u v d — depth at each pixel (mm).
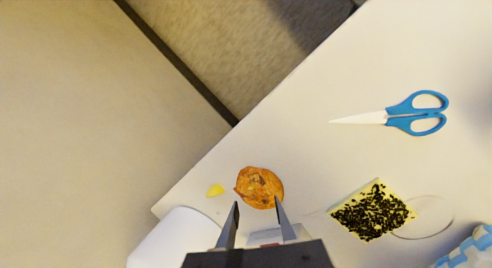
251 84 1024
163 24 1058
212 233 365
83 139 495
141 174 568
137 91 751
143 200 524
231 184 330
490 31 135
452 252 216
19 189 330
